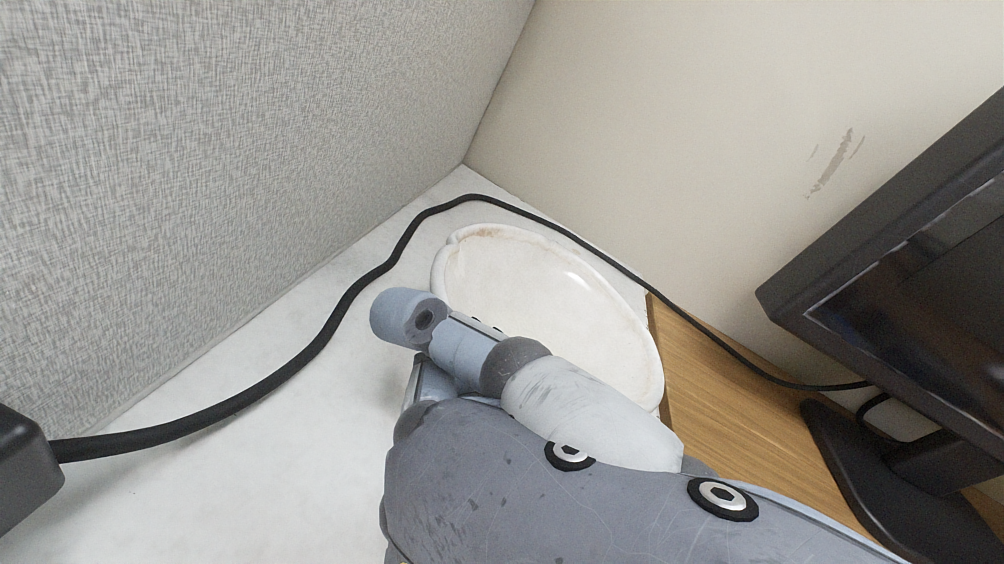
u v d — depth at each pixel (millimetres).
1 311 81
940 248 232
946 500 389
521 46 382
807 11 316
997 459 293
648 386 209
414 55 187
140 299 114
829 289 261
